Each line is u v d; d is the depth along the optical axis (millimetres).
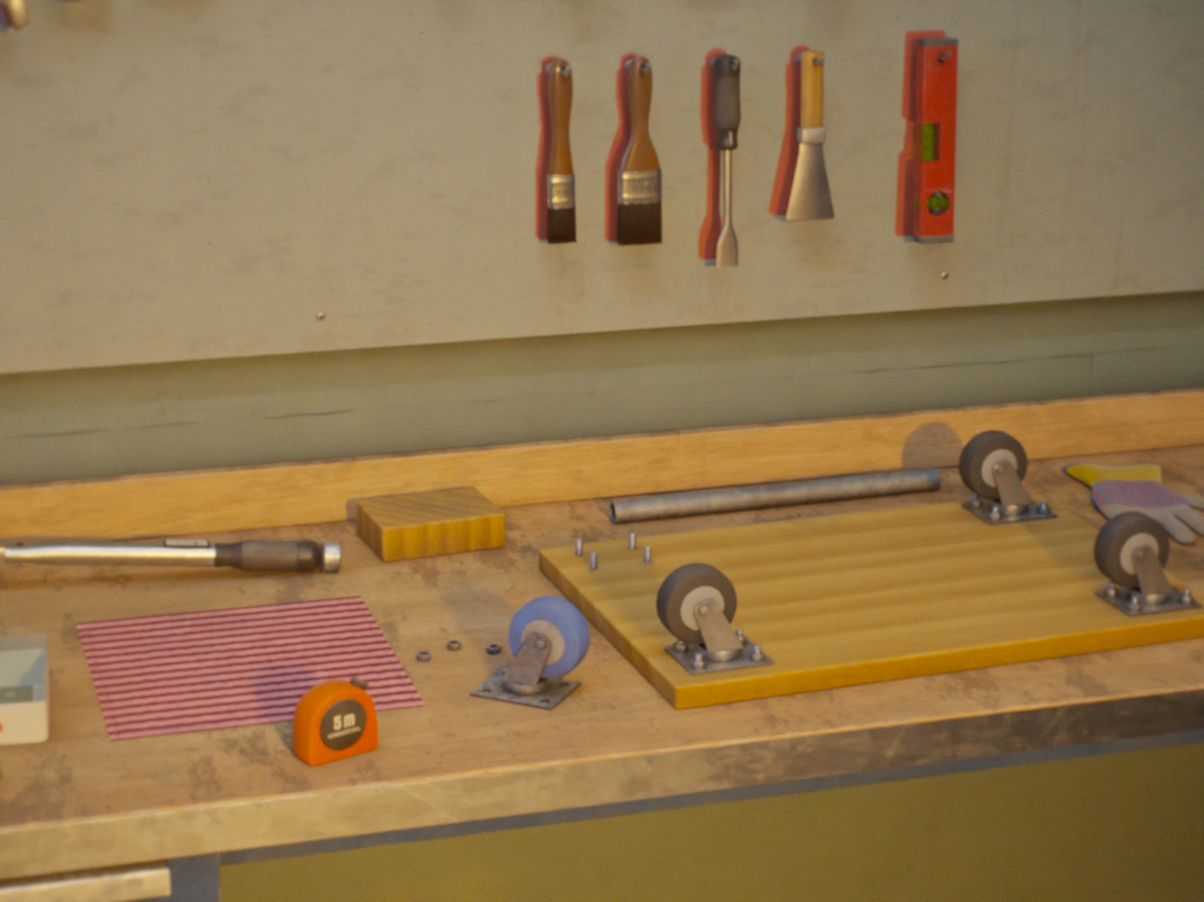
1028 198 2994
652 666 2416
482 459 2890
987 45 2921
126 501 2781
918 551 2718
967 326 3061
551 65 2737
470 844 3068
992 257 3002
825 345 3012
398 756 2265
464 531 2761
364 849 3028
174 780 2213
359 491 2858
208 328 2749
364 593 2649
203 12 2649
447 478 2884
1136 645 2528
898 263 2968
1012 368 3095
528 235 2825
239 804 2178
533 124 2789
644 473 2955
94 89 2639
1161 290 3083
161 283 2719
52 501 2757
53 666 2454
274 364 2820
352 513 2863
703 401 2987
